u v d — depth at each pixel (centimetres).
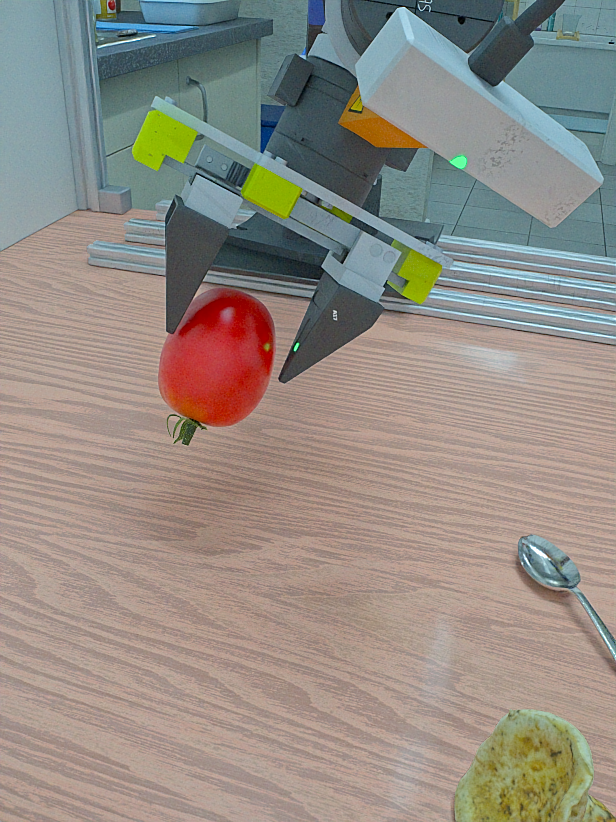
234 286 72.5
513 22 22.5
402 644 36.4
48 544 41.4
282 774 30.4
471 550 42.3
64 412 52.7
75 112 84.6
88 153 86.5
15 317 65.2
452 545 42.6
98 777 30.0
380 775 30.6
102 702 33.0
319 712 33.0
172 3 171.9
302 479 47.2
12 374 56.9
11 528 42.3
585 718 33.1
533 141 24.4
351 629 37.1
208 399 36.6
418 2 25.9
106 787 29.6
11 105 75.6
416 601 38.8
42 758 30.6
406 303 68.6
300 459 49.0
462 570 40.9
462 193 386.7
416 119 23.6
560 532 43.8
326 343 37.8
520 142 24.4
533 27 22.3
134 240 81.7
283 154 34.1
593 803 28.0
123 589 38.8
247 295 37.9
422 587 39.7
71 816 28.5
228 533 42.7
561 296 71.6
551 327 65.6
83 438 50.1
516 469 48.9
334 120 33.2
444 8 26.0
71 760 30.5
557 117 573.3
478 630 37.3
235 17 191.3
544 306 66.3
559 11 605.3
